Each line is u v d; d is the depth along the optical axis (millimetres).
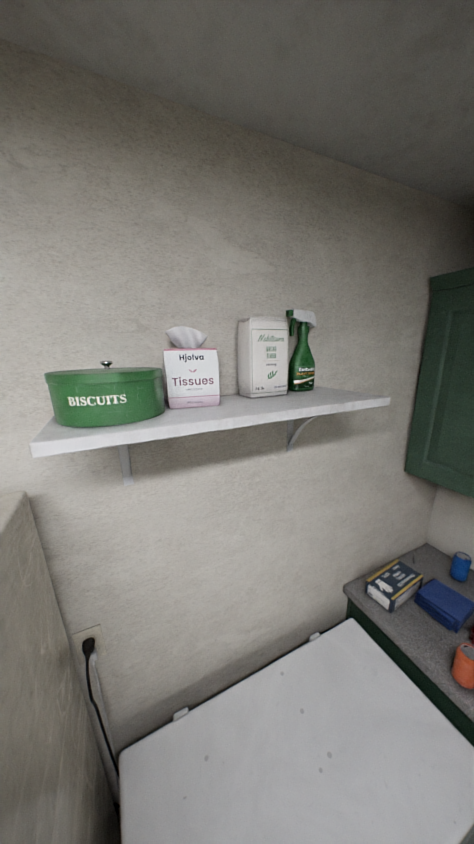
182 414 534
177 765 753
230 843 632
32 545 550
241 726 828
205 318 690
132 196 564
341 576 1235
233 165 632
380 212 843
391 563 1273
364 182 793
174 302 649
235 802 689
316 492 1027
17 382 557
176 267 633
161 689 930
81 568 708
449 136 664
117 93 516
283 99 557
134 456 697
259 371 683
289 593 1103
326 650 1033
